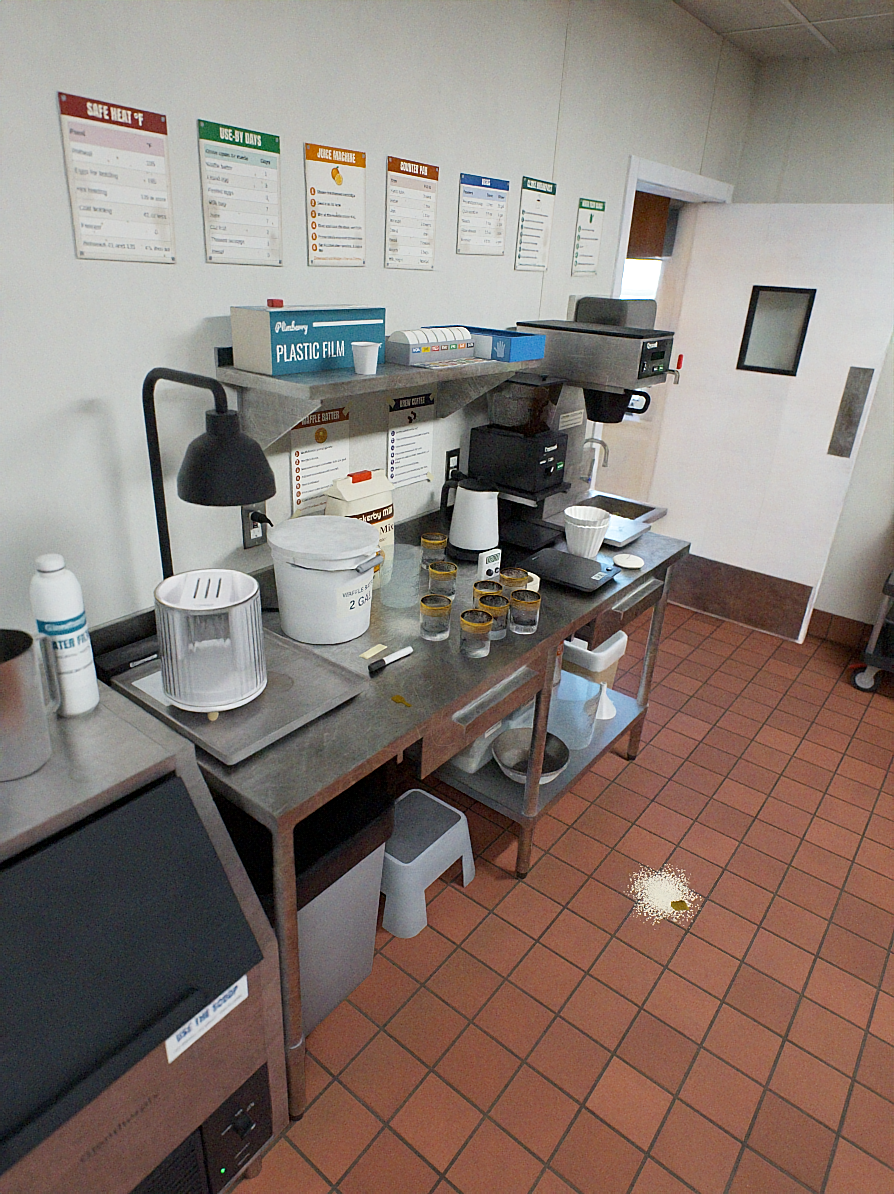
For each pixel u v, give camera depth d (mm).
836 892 2310
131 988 1080
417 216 1944
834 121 3224
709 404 3741
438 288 2098
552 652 1955
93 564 1519
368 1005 1888
